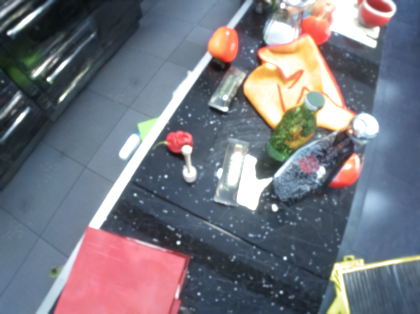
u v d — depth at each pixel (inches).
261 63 19.30
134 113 60.24
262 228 14.35
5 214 50.14
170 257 8.15
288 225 14.41
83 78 61.97
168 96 62.23
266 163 15.93
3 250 47.15
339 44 20.57
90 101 61.78
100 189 52.75
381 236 48.92
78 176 53.84
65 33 46.63
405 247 47.93
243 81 18.52
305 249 13.86
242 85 18.36
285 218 14.57
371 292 22.87
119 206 14.78
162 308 7.52
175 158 16.02
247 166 15.84
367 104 17.97
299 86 18.32
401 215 50.67
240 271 13.42
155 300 7.61
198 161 15.95
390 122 60.35
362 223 50.08
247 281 13.21
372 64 19.73
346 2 23.23
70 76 54.07
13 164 52.44
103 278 7.84
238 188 14.50
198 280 13.23
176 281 7.86
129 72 65.49
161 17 74.93
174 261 8.11
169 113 18.97
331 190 15.24
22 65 41.31
